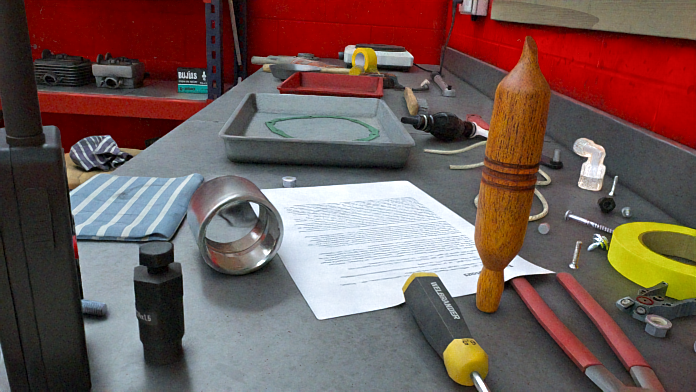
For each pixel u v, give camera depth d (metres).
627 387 0.307
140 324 0.314
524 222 0.367
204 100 1.916
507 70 1.360
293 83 1.302
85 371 0.286
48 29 2.276
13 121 0.240
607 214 0.621
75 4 2.241
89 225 0.486
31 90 0.241
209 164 0.713
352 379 0.320
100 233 0.476
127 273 0.424
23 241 0.248
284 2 2.234
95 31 2.278
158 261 0.300
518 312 0.403
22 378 0.273
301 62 1.778
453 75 1.902
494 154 0.355
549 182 0.719
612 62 0.824
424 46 2.292
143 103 1.881
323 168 0.727
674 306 0.401
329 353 0.342
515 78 0.339
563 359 0.351
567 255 0.506
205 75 2.026
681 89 0.651
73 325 0.273
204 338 0.349
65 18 2.260
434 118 0.903
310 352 0.342
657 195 0.655
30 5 2.243
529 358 0.350
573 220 0.596
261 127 0.927
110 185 0.598
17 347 0.265
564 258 0.500
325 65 1.816
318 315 0.382
